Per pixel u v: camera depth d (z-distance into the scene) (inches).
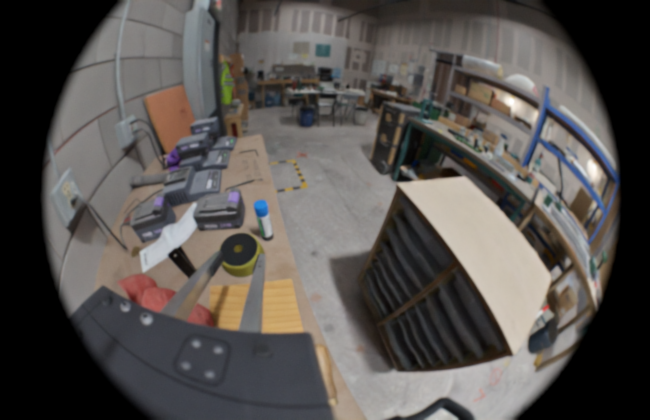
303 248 53.78
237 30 129.80
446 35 101.92
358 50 200.25
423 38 127.63
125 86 10.48
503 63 66.93
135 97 14.38
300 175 84.70
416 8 110.37
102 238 8.12
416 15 116.80
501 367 17.16
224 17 62.46
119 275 7.23
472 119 117.92
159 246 11.26
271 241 14.14
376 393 22.05
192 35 25.98
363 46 197.57
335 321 37.22
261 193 18.73
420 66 149.29
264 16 129.68
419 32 127.59
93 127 5.86
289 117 164.71
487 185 59.72
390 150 82.86
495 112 47.47
